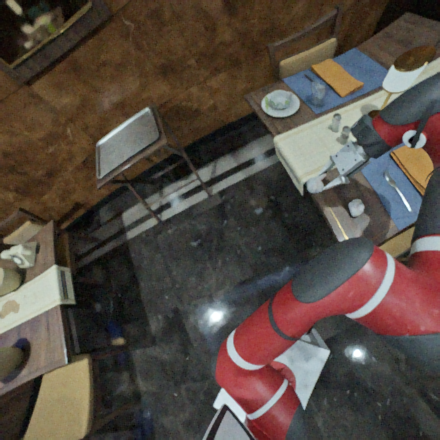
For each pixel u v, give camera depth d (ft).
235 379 1.400
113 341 5.412
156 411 4.467
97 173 3.872
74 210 6.473
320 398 3.626
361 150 1.528
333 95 2.849
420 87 1.096
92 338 5.649
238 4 3.203
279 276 4.716
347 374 3.620
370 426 3.318
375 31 4.490
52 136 3.990
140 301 5.524
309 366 2.282
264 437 1.240
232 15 3.314
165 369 4.768
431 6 3.704
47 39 2.733
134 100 4.239
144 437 4.365
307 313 0.886
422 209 1.064
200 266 5.323
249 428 1.317
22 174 4.404
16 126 3.531
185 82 4.336
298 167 2.684
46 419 3.644
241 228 5.298
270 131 2.994
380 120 1.300
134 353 5.127
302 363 2.321
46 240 3.913
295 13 3.617
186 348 4.806
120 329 5.458
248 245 5.128
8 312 3.679
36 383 5.485
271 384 1.387
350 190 2.414
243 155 5.871
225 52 3.950
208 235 5.496
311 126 2.808
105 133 4.651
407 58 1.832
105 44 3.028
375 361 3.541
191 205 5.889
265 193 5.373
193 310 5.049
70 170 5.055
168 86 4.272
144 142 3.755
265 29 3.709
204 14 3.165
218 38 3.618
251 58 4.257
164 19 3.035
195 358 4.670
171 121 5.198
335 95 2.838
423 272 0.815
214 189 5.824
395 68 1.861
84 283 6.319
